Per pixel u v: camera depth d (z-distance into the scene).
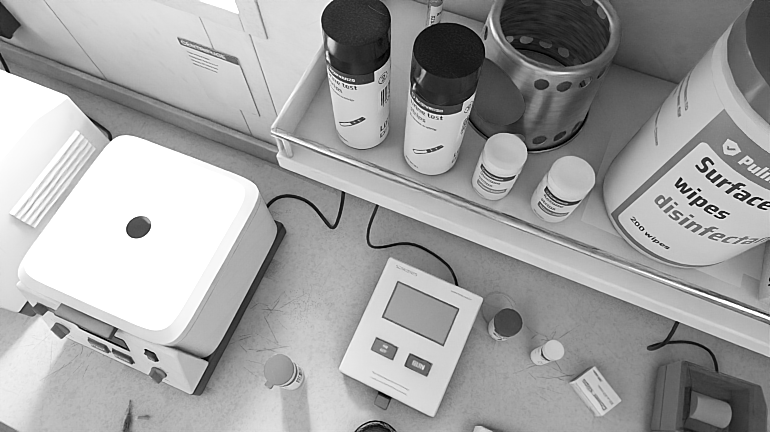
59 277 0.672
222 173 0.742
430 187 0.368
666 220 0.335
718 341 0.850
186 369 0.706
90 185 0.729
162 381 0.773
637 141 0.351
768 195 0.268
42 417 0.794
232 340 0.845
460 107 0.323
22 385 0.813
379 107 0.369
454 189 0.406
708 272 0.378
